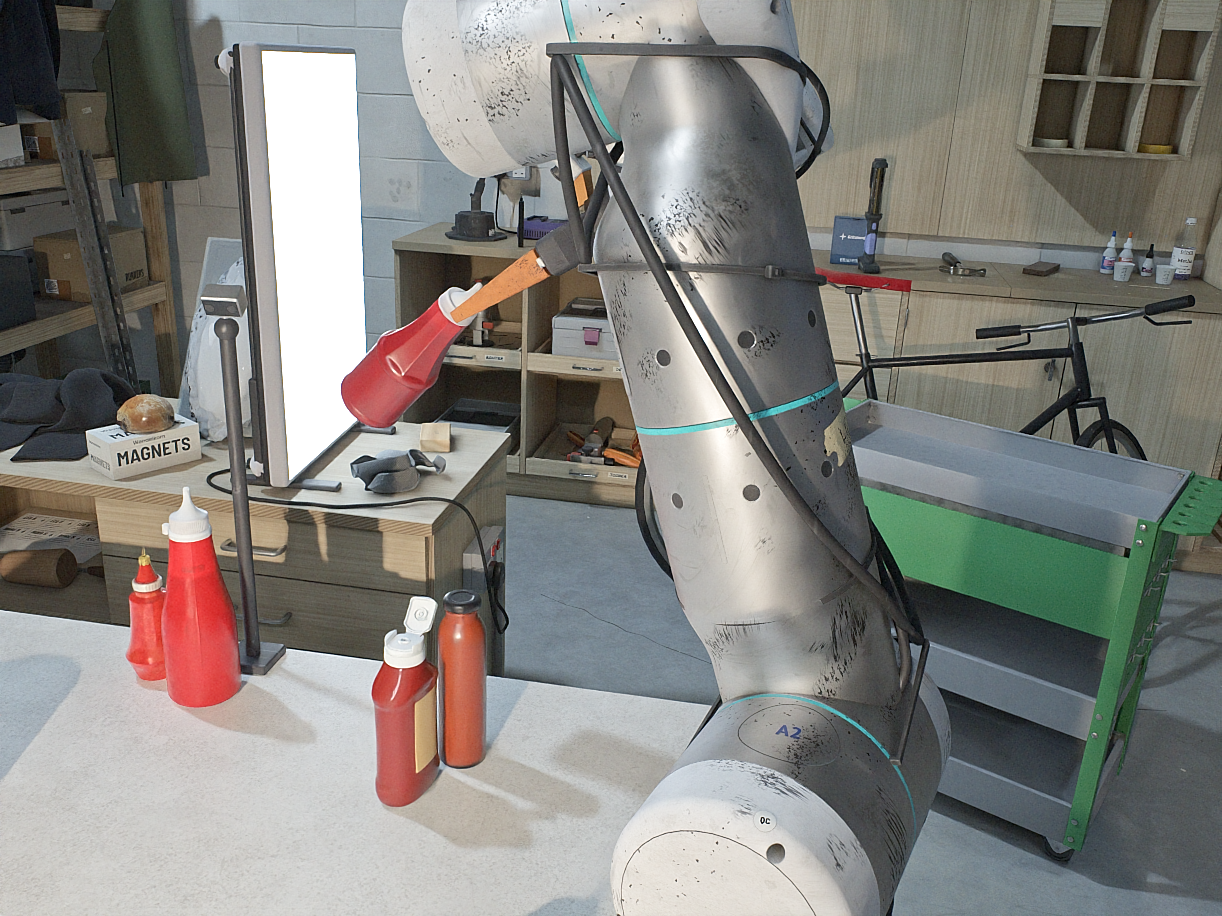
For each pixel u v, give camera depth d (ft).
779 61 1.583
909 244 12.415
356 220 7.303
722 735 1.695
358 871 3.376
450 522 6.724
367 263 13.677
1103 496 7.043
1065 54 11.428
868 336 11.295
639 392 1.702
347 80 6.929
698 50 1.569
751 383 1.611
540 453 12.812
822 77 11.932
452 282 13.528
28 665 4.393
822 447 1.666
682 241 1.573
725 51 1.565
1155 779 8.137
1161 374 10.894
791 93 1.640
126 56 12.048
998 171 11.930
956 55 11.619
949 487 6.873
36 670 4.361
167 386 13.836
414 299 12.533
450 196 13.195
